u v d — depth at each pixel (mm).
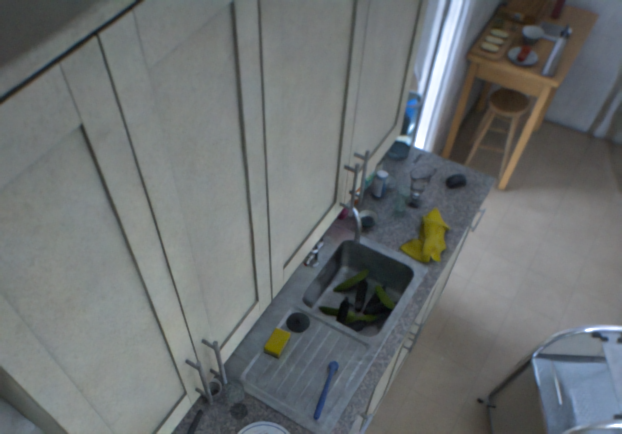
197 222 749
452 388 2718
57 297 569
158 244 678
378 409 2668
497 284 3049
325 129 994
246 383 1707
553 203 3367
